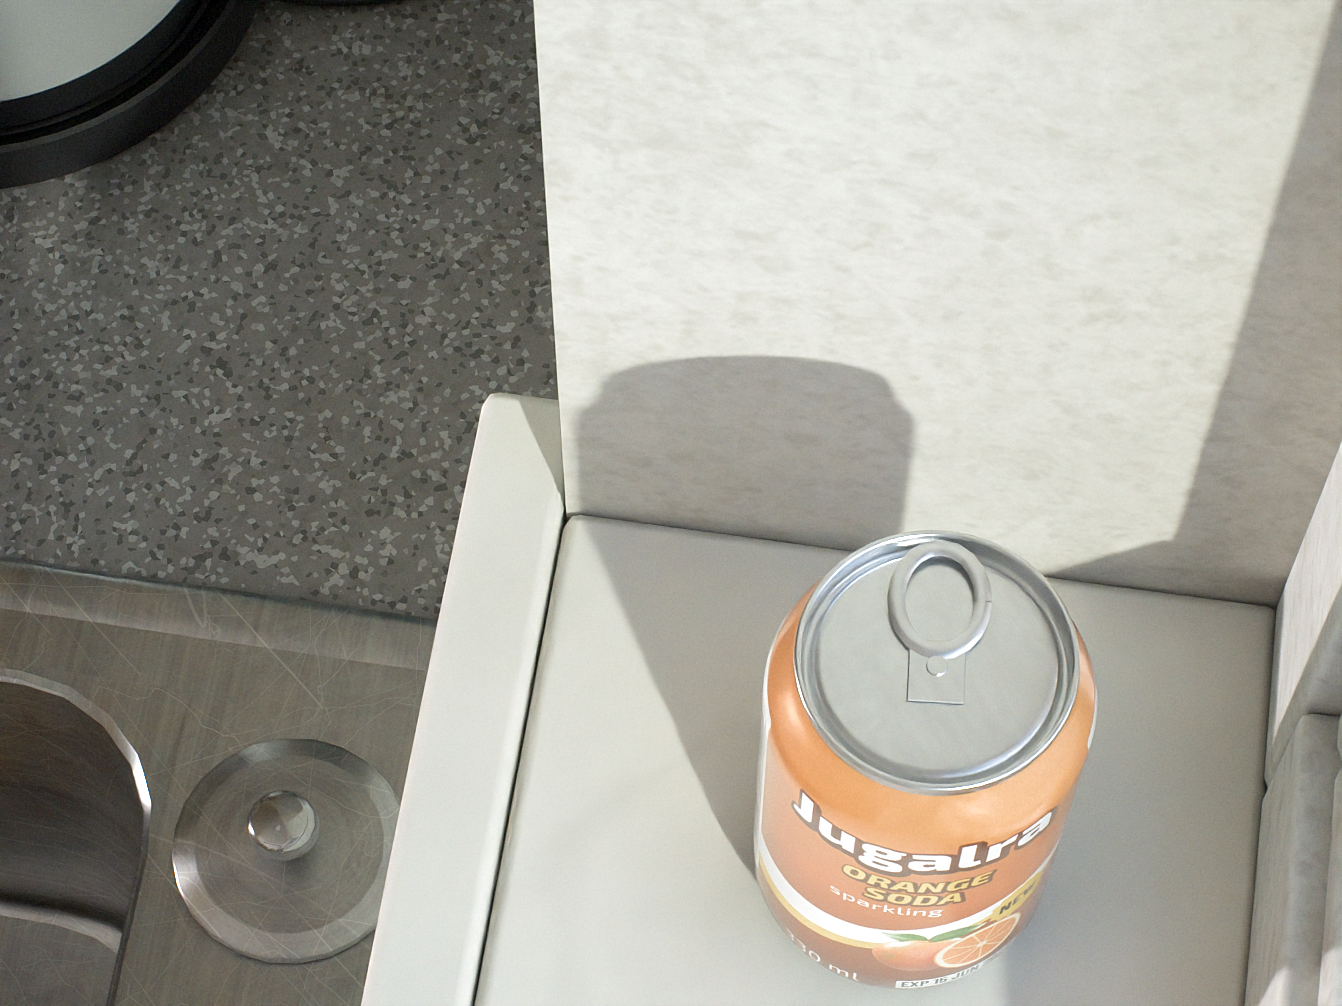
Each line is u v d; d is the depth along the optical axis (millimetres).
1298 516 683
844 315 638
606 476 717
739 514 723
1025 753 584
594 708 709
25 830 988
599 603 722
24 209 974
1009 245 605
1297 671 667
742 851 692
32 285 960
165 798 876
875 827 587
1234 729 706
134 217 972
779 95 572
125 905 1014
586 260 634
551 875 690
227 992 848
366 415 938
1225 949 680
